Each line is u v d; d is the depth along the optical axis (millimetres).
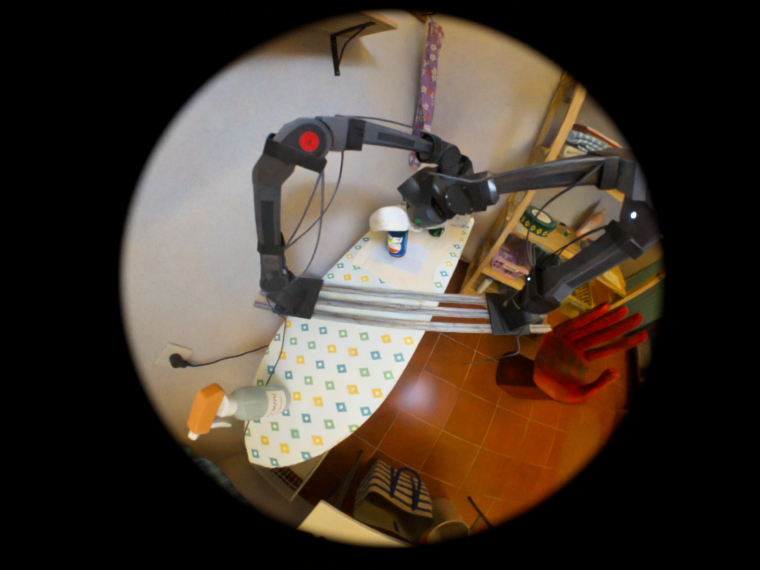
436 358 1155
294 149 154
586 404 790
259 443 232
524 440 751
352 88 374
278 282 307
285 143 144
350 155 552
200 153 183
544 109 454
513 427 822
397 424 899
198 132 156
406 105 630
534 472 587
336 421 283
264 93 211
